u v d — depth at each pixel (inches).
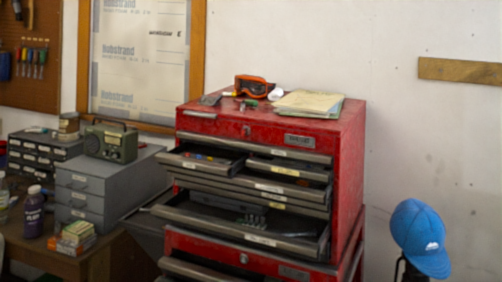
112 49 86.87
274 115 55.62
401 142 65.06
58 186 68.33
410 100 64.60
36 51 91.14
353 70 67.88
